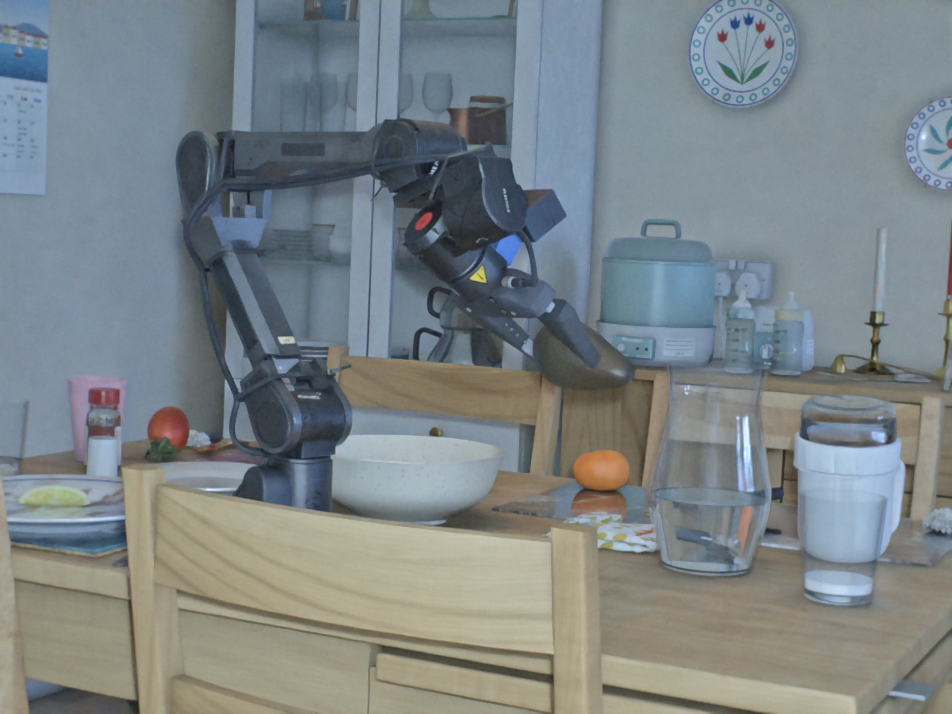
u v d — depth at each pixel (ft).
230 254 5.476
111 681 5.045
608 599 4.750
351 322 12.066
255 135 5.360
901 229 11.324
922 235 11.261
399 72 11.792
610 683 4.128
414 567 3.672
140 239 12.420
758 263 11.681
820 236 11.583
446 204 4.803
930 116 11.130
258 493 5.232
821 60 11.512
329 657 4.677
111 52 11.962
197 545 3.992
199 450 7.203
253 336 5.387
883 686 4.089
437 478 5.562
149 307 12.579
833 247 11.546
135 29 12.183
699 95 11.931
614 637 4.311
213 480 6.405
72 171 11.684
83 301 11.894
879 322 11.157
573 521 5.576
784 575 5.192
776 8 11.549
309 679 4.712
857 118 11.420
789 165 11.657
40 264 11.461
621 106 12.211
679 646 4.246
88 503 5.652
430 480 5.557
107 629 5.041
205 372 13.286
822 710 3.881
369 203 11.941
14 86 11.078
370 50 11.868
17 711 4.496
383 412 11.983
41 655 5.168
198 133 5.449
